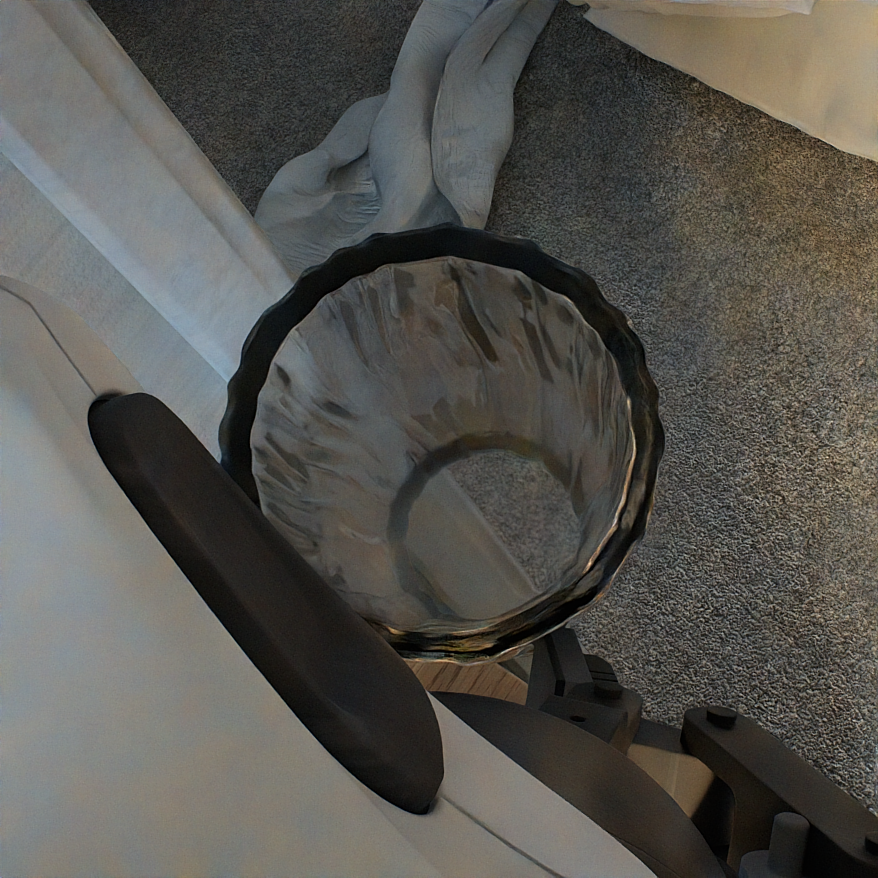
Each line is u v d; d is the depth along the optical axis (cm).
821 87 159.9
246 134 191.7
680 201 171.1
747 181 169.9
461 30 183.2
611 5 162.4
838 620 147.2
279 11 198.8
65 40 56.5
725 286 165.2
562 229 173.7
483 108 179.2
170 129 63.5
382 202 172.4
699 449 158.2
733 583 151.4
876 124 157.9
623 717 22.9
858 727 142.6
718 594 151.4
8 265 61.3
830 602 148.1
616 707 24.8
